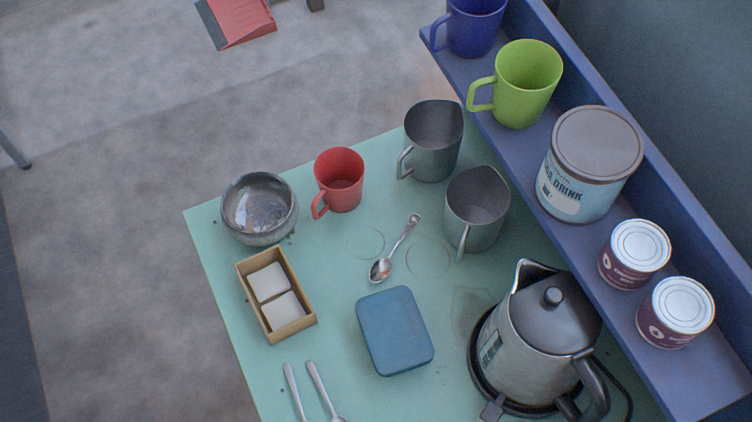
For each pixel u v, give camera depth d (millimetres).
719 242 786
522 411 1037
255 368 1093
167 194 2159
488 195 1176
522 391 991
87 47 2433
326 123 2275
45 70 2389
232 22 2473
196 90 2342
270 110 2301
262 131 2263
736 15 783
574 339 880
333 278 1160
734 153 872
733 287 780
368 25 2465
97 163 2214
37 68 2393
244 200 1205
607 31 1019
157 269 2044
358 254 1180
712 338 828
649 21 925
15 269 1802
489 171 1132
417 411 1059
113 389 1885
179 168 2202
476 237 1118
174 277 2032
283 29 2461
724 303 807
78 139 2257
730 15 791
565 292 907
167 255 2064
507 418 1053
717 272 797
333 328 1121
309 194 1235
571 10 1084
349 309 1135
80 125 2282
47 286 2024
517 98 900
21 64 2402
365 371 1088
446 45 1006
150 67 2389
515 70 964
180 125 2278
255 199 1209
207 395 1873
